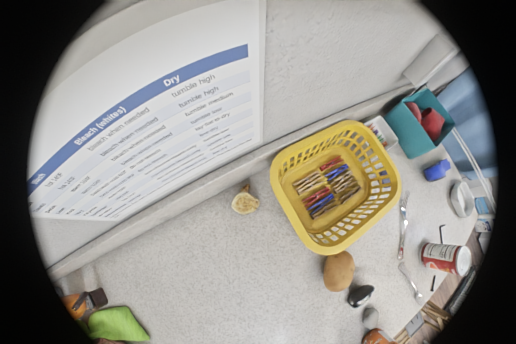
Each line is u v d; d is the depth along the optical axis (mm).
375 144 284
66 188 90
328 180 345
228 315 263
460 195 337
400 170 360
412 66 226
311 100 210
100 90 59
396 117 350
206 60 84
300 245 309
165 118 108
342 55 141
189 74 87
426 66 200
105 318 223
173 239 306
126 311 237
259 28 79
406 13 98
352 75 190
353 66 169
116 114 78
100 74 52
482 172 312
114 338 202
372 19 100
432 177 320
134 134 102
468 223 311
